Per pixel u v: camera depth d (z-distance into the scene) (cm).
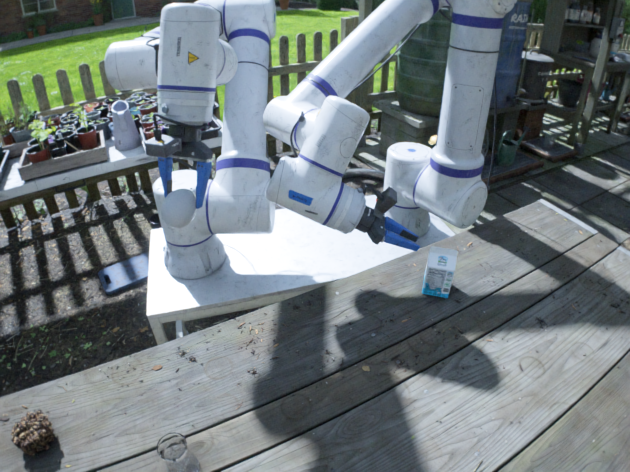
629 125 453.3
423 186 123.7
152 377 73.9
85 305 199.0
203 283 120.9
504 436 63.3
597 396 68.0
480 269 100.4
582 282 95.3
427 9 95.2
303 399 70.8
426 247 108.2
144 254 231.6
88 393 69.9
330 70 90.0
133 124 178.2
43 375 161.5
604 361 74.6
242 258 130.9
